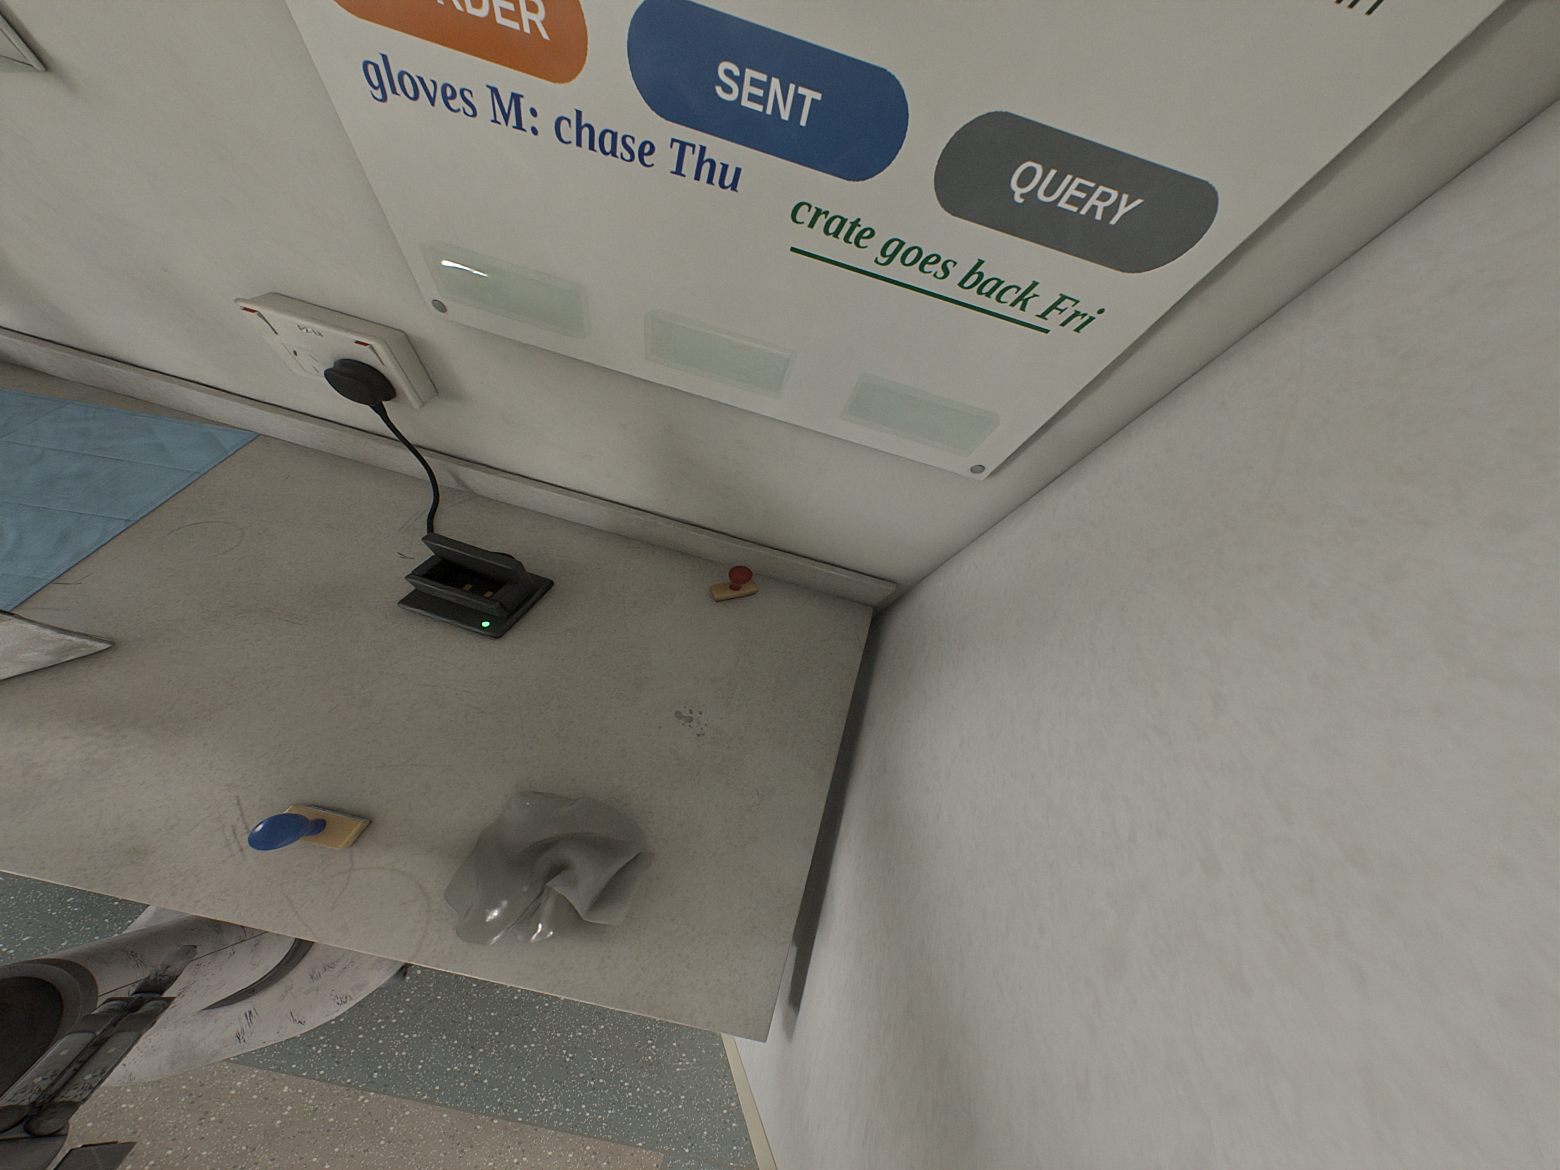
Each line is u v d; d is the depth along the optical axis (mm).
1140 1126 137
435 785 378
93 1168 190
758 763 444
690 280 273
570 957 333
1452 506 136
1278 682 156
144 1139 722
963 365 282
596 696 449
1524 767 104
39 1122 184
